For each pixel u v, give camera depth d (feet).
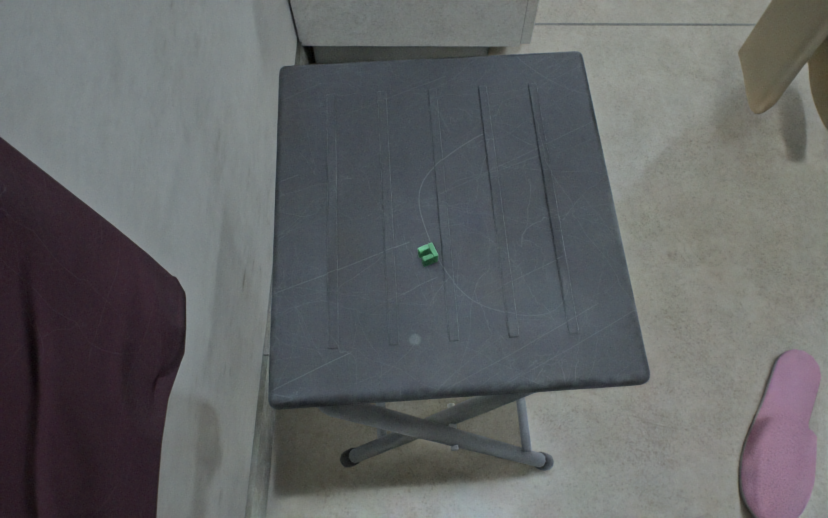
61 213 0.892
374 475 3.020
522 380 1.657
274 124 3.207
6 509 0.775
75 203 0.943
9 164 0.805
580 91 2.036
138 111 1.693
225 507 2.438
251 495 2.734
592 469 3.033
